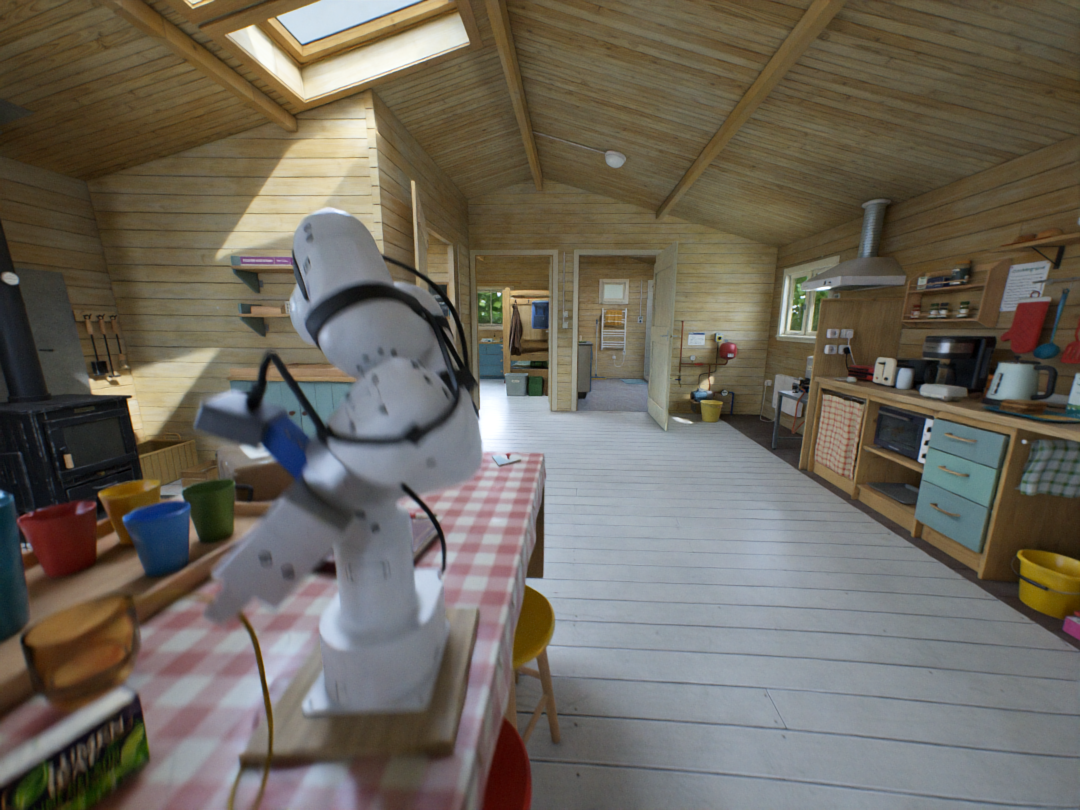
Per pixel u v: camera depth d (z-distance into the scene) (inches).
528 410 220.46
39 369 94.04
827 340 124.42
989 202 99.25
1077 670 57.86
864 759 45.15
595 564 80.24
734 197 154.78
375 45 100.52
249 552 11.47
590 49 96.74
